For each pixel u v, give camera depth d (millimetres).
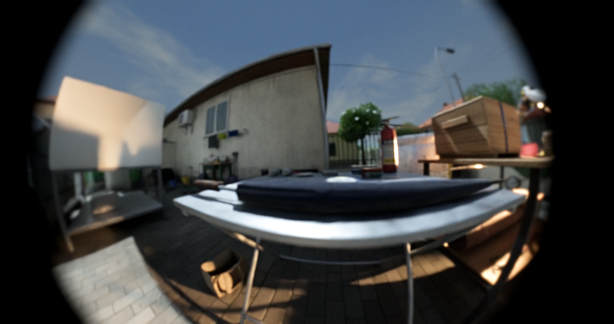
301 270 611
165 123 4224
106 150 426
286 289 467
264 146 2668
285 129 2515
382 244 86
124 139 608
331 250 780
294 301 389
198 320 202
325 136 2189
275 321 278
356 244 94
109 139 450
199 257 630
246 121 2811
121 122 554
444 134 311
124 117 577
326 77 2738
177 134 4010
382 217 120
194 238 848
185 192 2471
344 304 332
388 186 131
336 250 770
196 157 3490
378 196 128
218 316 255
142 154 824
